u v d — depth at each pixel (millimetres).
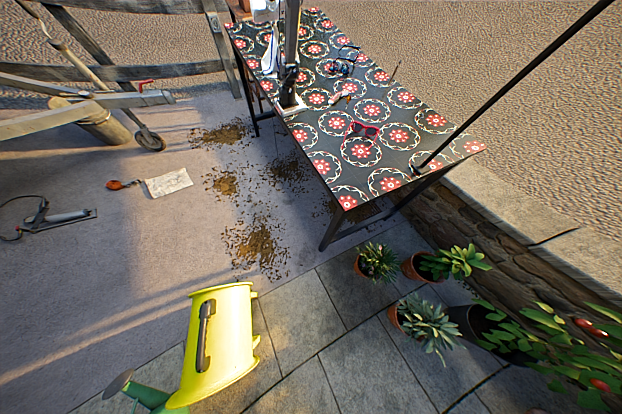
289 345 1113
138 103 1415
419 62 2661
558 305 1018
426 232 1432
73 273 1290
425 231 1436
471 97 2301
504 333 865
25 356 1120
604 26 2715
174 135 1913
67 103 1669
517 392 1096
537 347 847
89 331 1151
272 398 1017
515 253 1032
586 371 698
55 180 1604
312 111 919
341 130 860
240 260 1337
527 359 989
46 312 1199
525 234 957
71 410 1032
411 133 855
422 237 1472
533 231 965
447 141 631
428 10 3245
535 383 1119
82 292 1240
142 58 2462
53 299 1227
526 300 1102
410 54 2752
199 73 2004
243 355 838
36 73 1724
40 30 2459
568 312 1009
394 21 3150
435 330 884
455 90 2370
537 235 956
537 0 3117
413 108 936
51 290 1249
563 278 949
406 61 2680
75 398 1042
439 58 2684
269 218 1506
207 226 1457
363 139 834
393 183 720
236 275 1287
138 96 1387
